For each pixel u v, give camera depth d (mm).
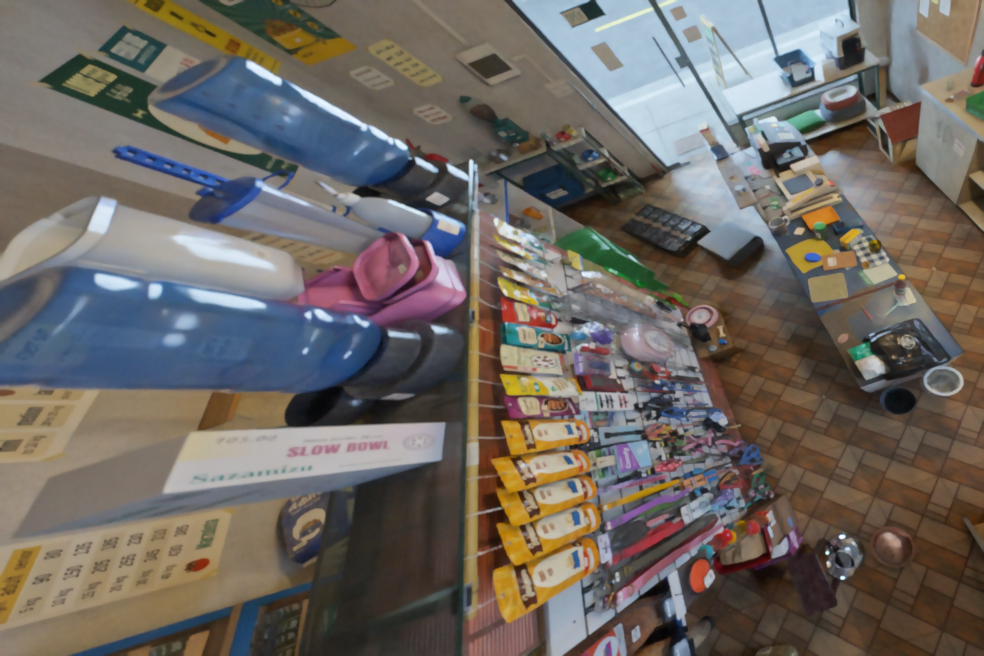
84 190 1365
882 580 1989
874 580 1996
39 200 1352
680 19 2634
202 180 777
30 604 1228
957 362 2427
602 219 3737
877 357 1527
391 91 2470
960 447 2202
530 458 906
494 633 786
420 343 819
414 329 845
